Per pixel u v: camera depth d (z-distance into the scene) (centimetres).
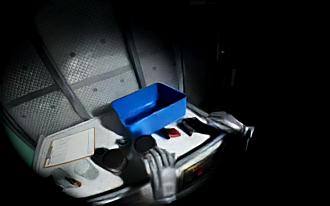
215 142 43.0
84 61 71.4
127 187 36.5
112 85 84.6
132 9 67.4
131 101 76.4
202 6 74.6
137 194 40.6
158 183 27.7
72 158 55.9
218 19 70.2
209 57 92.3
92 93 82.2
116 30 70.1
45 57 58.3
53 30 58.5
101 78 79.9
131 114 77.1
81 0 56.4
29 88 66.0
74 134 72.8
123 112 77.2
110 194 35.0
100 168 48.4
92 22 63.4
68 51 66.0
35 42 53.5
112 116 80.7
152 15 73.0
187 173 47.6
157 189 26.8
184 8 71.2
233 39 83.4
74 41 64.7
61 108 78.7
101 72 78.1
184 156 44.2
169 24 79.8
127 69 83.6
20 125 72.6
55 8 53.8
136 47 78.9
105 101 88.2
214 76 111.1
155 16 73.9
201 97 117.4
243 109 141.8
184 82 92.6
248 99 153.6
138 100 78.3
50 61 60.1
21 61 58.6
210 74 107.6
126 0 64.0
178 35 73.2
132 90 92.5
